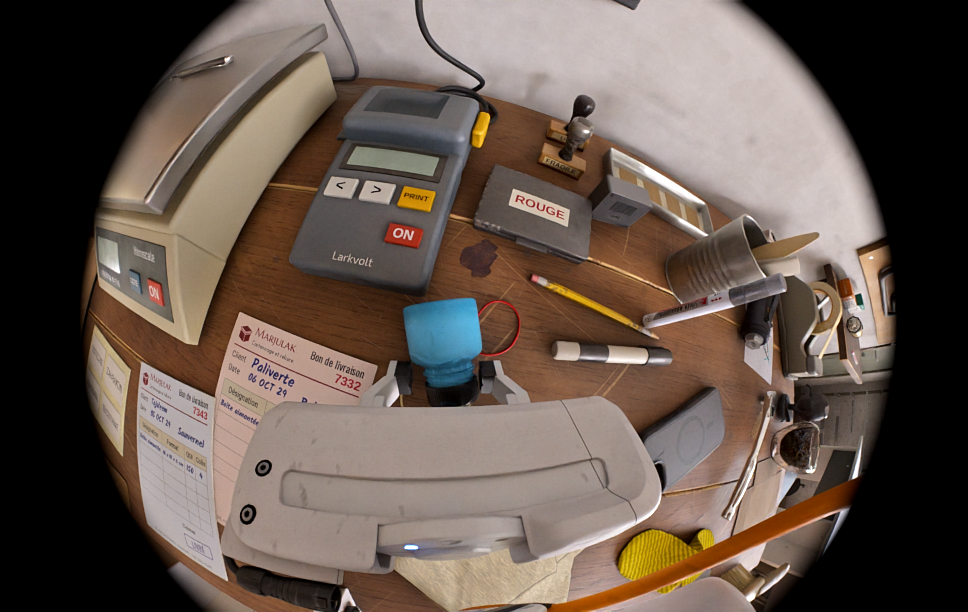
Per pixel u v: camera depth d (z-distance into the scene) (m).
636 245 0.246
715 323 0.251
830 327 0.203
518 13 0.157
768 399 0.229
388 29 0.182
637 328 0.215
